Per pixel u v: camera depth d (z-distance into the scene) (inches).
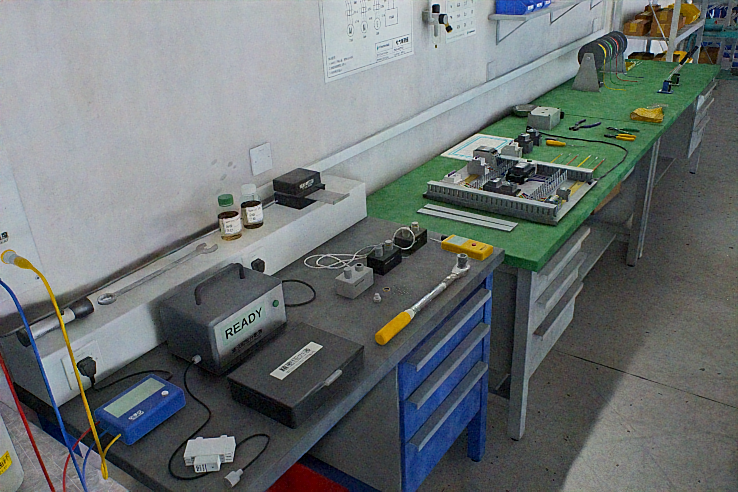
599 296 130.00
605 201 153.32
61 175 59.25
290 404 49.97
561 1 138.77
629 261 139.95
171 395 52.43
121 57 61.60
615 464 89.90
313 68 84.96
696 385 104.14
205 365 57.52
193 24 67.62
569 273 92.54
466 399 81.23
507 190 92.49
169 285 62.60
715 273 136.14
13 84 53.90
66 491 46.20
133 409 51.03
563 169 101.65
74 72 58.07
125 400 52.02
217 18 70.05
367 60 94.32
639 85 158.76
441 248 78.33
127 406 51.34
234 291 59.41
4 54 52.77
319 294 69.74
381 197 100.22
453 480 88.67
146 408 51.07
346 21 88.30
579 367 109.74
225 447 48.08
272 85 79.36
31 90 55.25
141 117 64.93
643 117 130.69
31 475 47.74
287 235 74.79
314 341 57.51
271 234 72.43
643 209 133.68
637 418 97.94
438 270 73.38
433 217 92.48
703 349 112.64
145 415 50.44
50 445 50.53
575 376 107.63
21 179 56.26
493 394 94.00
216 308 56.84
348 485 79.69
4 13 52.06
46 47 55.48
